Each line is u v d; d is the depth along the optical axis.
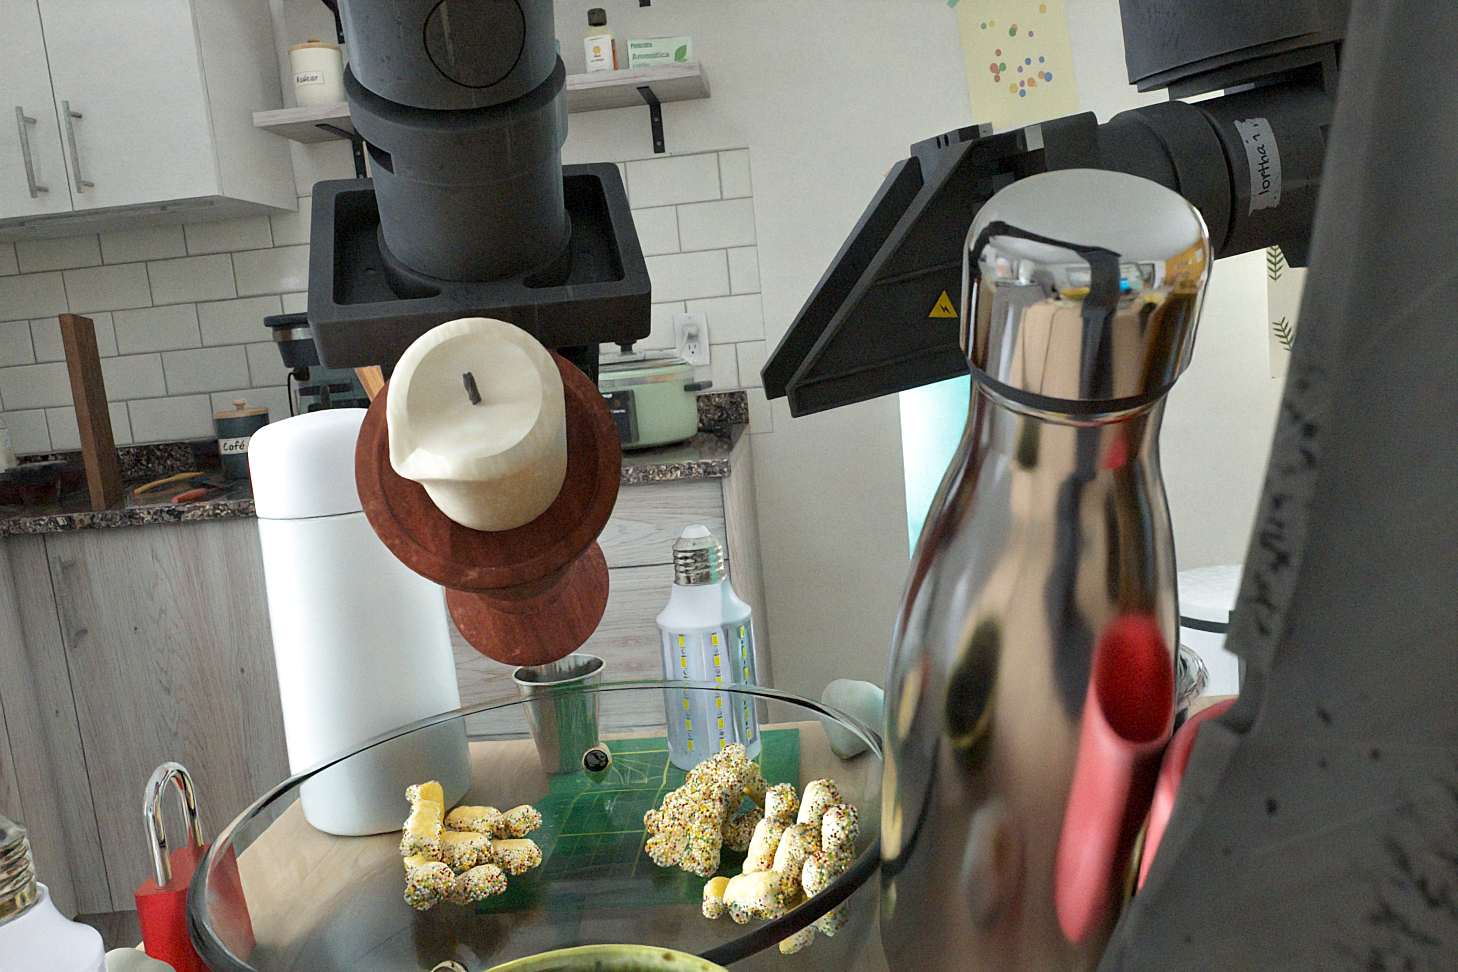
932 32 2.266
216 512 1.863
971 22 2.256
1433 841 0.069
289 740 0.530
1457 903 0.068
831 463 2.411
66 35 2.052
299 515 0.502
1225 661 1.794
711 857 0.436
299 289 2.438
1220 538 2.376
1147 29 0.372
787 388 0.358
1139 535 0.221
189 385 2.488
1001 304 0.195
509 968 0.276
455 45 0.272
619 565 1.869
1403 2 0.066
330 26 2.349
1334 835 0.074
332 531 0.503
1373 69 0.071
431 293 0.328
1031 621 0.226
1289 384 0.082
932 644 0.246
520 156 0.300
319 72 2.208
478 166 0.295
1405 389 0.067
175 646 1.948
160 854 0.391
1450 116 0.062
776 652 2.482
